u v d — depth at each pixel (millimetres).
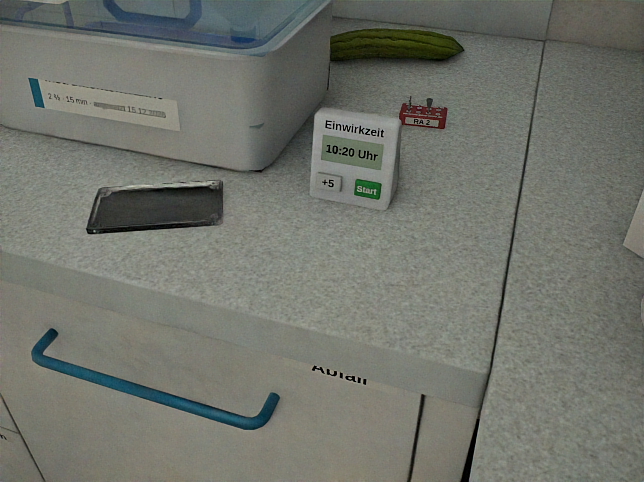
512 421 358
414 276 459
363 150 509
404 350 402
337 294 444
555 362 393
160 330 511
